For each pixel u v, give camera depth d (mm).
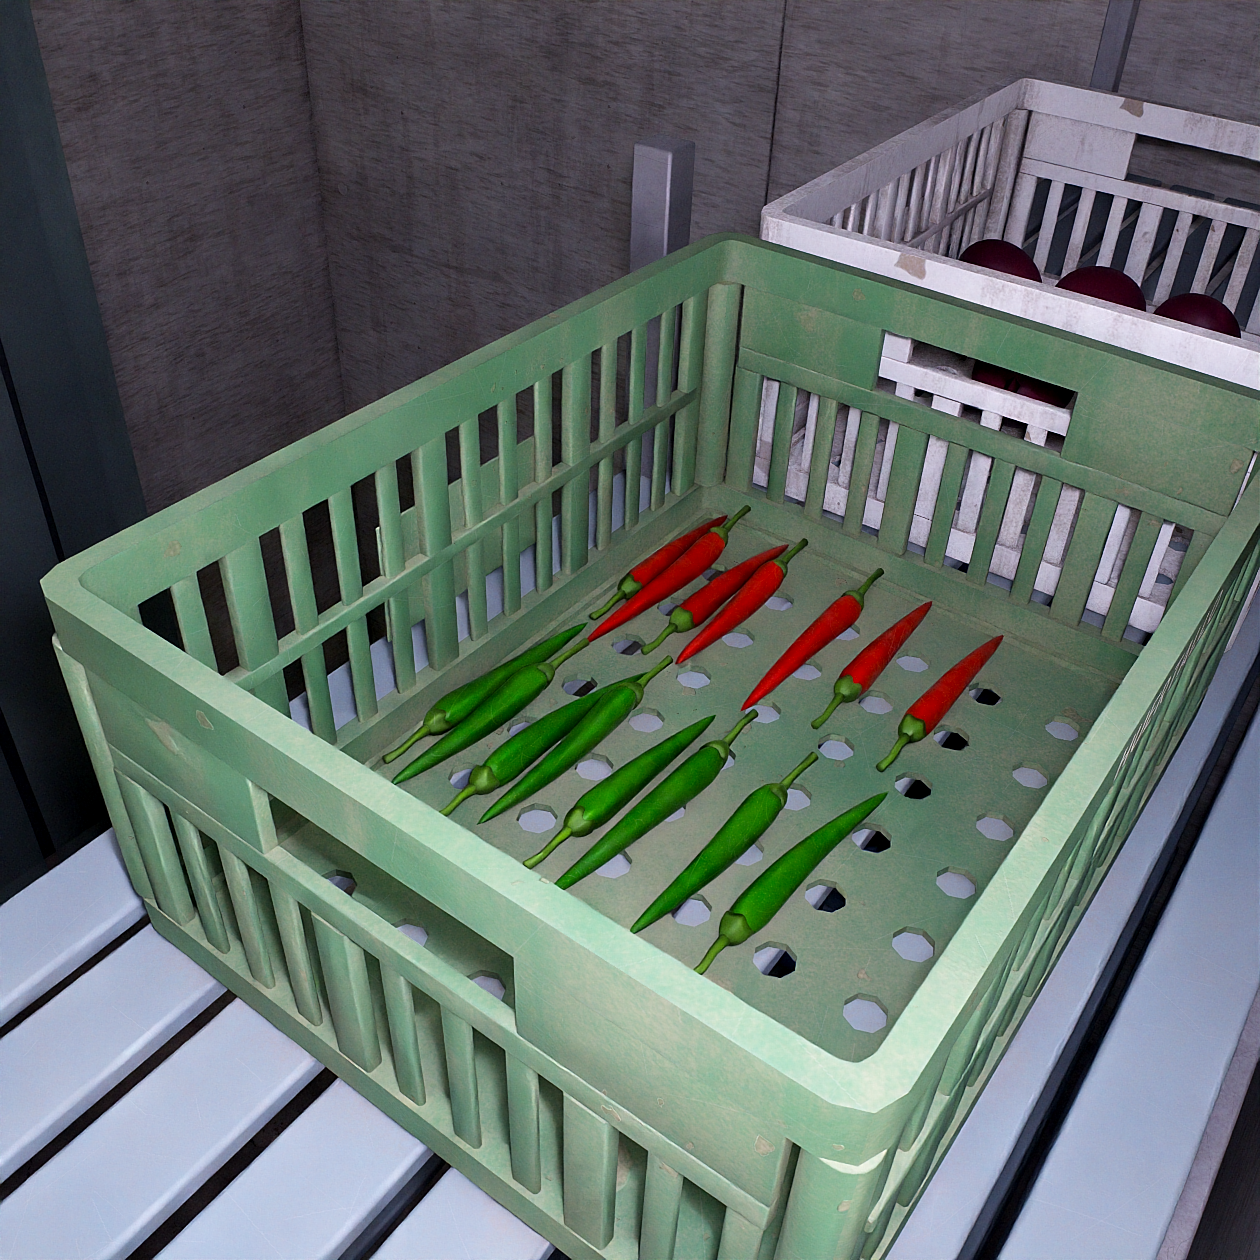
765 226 661
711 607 640
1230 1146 670
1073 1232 404
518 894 294
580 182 1781
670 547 676
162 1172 410
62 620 379
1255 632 665
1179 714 524
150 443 2029
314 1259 390
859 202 757
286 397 2240
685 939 487
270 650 478
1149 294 1027
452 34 1781
